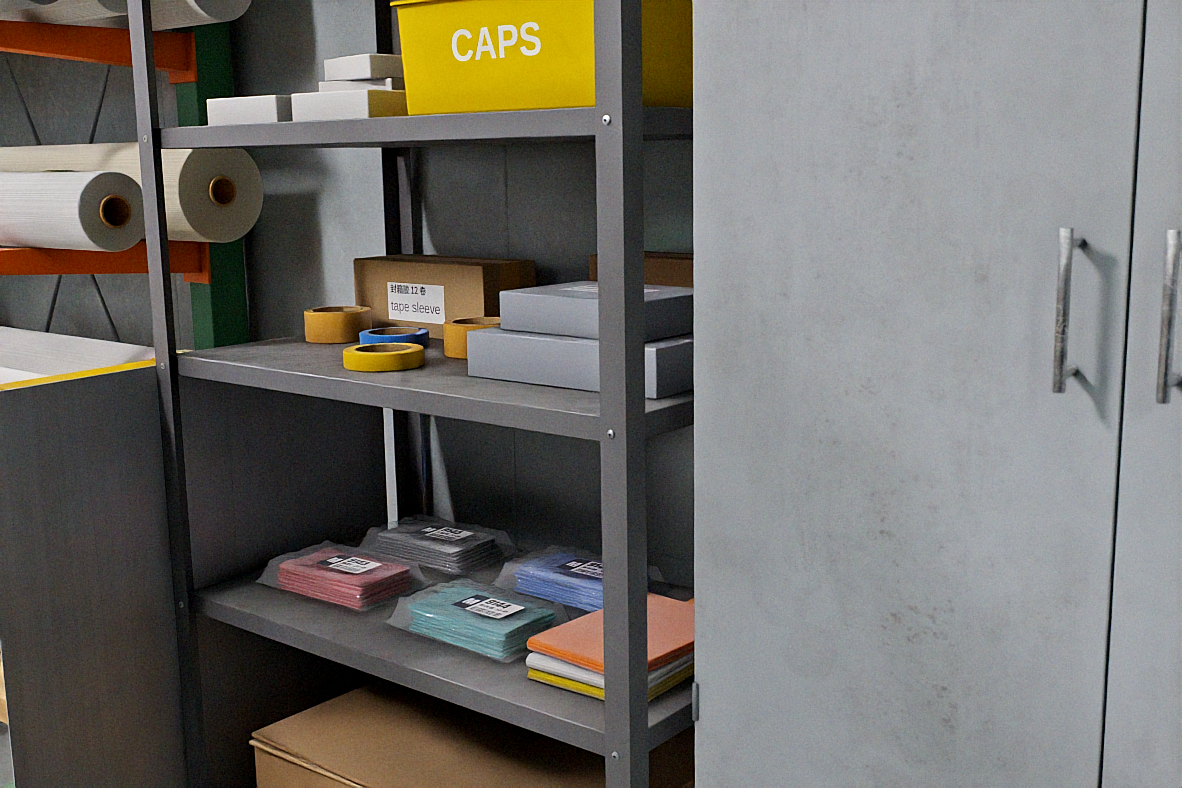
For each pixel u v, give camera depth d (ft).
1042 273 3.645
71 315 9.995
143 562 6.326
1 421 5.652
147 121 6.014
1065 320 3.494
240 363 5.945
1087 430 3.631
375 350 5.913
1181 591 3.534
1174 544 3.527
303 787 6.223
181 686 6.568
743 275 4.272
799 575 4.309
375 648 5.691
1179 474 3.492
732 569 4.480
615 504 4.557
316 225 7.986
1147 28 3.375
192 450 6.503
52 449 5.866
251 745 7.009
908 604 4.068
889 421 4.015
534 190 6.821
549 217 6.783
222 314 8.269
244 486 6.799
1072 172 3.551
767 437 4.308
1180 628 3.551
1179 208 3.392
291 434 7.033
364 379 5.450
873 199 3.937
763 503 4.357
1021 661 3.858
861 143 3.935
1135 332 3.509
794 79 4.046
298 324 8.244
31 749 5.923
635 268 4.427
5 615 5.754
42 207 6.881
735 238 4.270
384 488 7.671
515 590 6.419
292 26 7.850
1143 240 3.460
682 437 6.448
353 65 6.351
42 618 5.906
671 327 5.120
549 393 5.051
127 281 9.425
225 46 8.089
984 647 3.927
